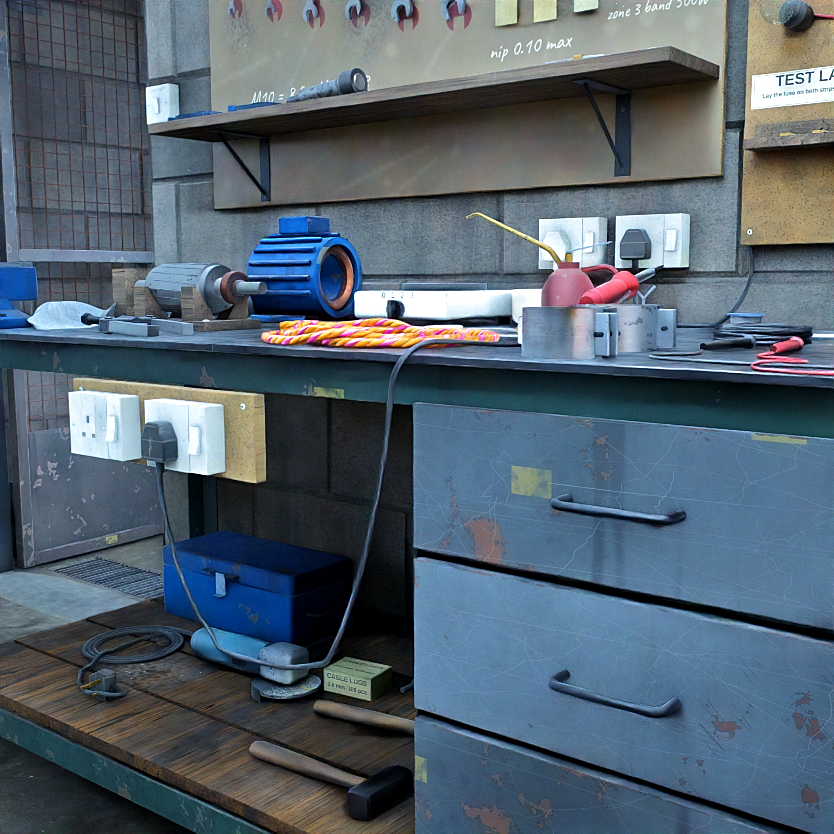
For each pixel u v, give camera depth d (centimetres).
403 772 143.9
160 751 159.3
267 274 191.2
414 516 116.8
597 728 104.9
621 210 176.9
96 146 367.2
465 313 170.7
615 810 104.6
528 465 106.7
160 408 133.2
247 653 183.2
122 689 176.3
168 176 248.7
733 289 166.3
